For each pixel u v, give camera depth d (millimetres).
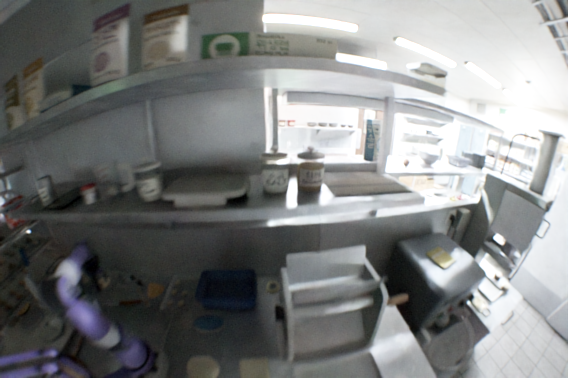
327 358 450
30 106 265
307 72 343
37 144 465
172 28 316
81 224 642
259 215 443
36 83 253
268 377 397
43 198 401
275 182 494
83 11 297
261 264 784
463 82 2277
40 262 581
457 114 668
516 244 498
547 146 326
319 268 524
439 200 1472
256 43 348
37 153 481
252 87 541
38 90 268
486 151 2888
